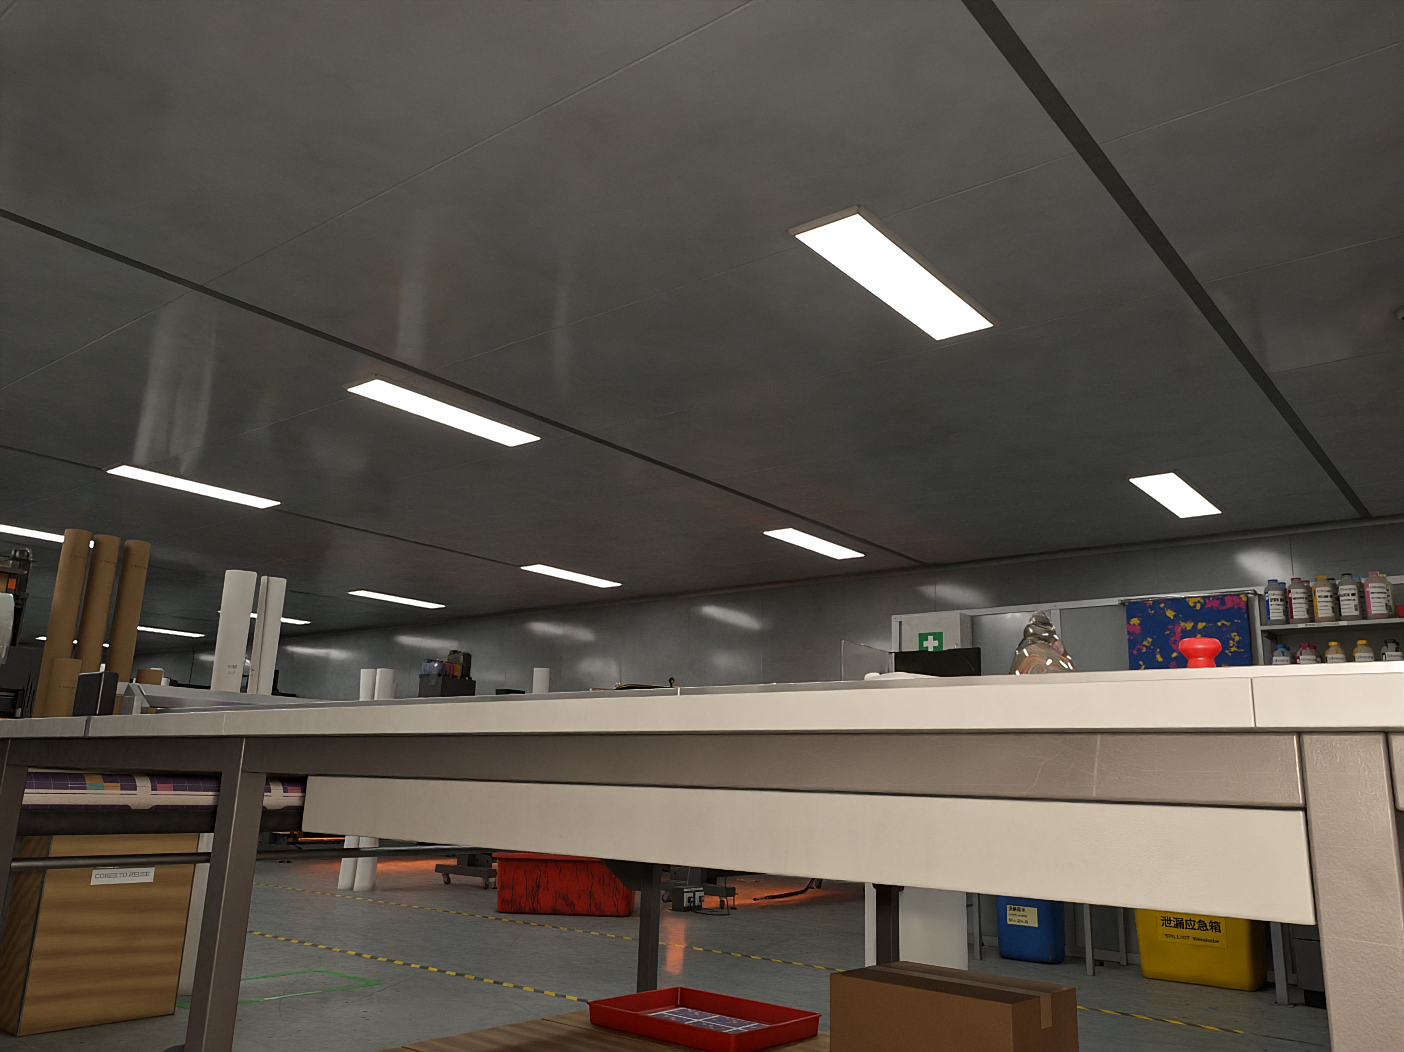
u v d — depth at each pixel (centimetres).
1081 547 902.4
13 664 545.6
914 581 1003.1
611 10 294.9
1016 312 469.6
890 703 79.3
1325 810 64.4
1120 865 79.0
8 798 188.4
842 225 398.6
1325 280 432.9
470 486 777.3
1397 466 663.2
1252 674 70.6
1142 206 382.9
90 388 602.9
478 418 624.7
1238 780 67.8
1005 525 837.8
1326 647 529.3
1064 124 337.9
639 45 308.4
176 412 638.2
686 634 1162.8
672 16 296.4
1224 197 376.1
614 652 1224.0
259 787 142.6
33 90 339.4
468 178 379.3
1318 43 299.5
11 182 393.2
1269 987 499.1
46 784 212.1
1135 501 758.9
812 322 486.1
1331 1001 62.4
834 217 394.5
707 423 625.6
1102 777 72.9
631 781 98.9
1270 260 418.4
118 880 360.1
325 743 130.3
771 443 658.0
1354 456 647.0
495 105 337.9
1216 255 415.8
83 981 348.7
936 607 983.7
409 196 392.4
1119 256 418.7
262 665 441.1
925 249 417.9
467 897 758.0
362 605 1336.3
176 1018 362.7
